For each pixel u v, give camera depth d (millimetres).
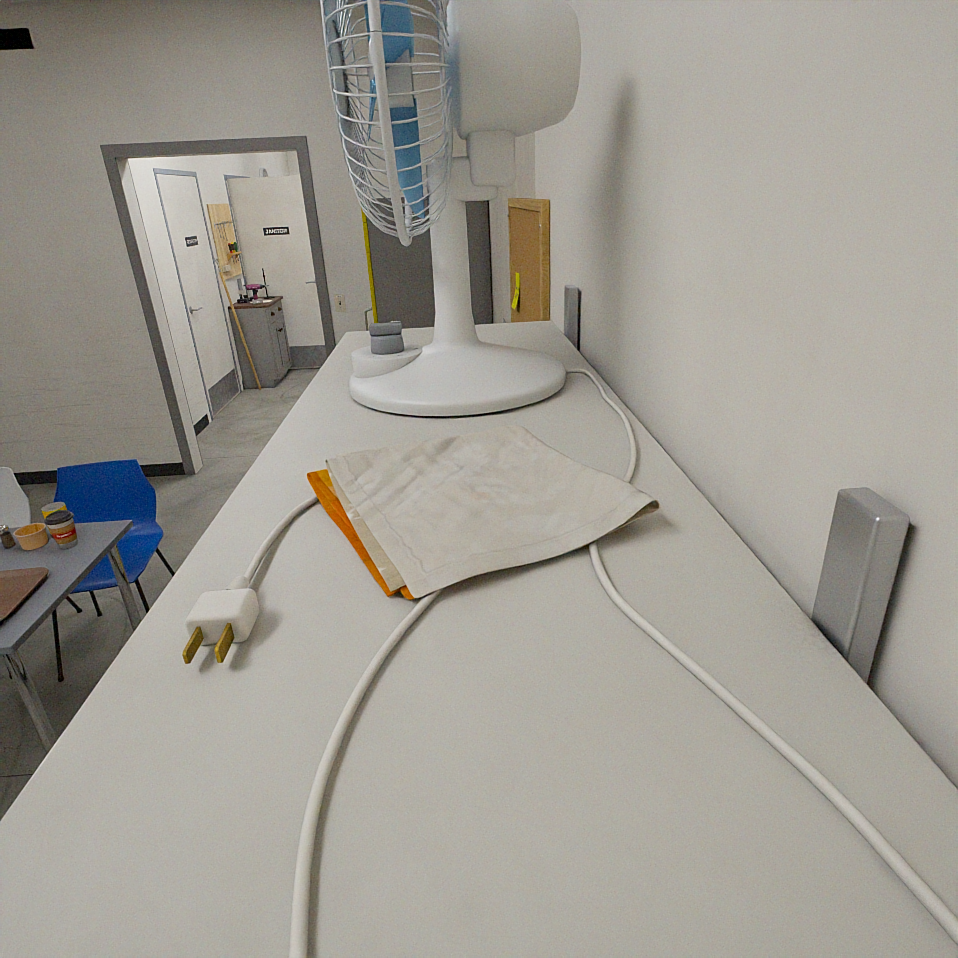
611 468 415
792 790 191
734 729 213
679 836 179
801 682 232
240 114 3773
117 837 187
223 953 156
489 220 2281
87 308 4170
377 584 303
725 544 322
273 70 3693
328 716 227
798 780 194
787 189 296
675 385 463
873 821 181
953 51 196
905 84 217
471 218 2264
